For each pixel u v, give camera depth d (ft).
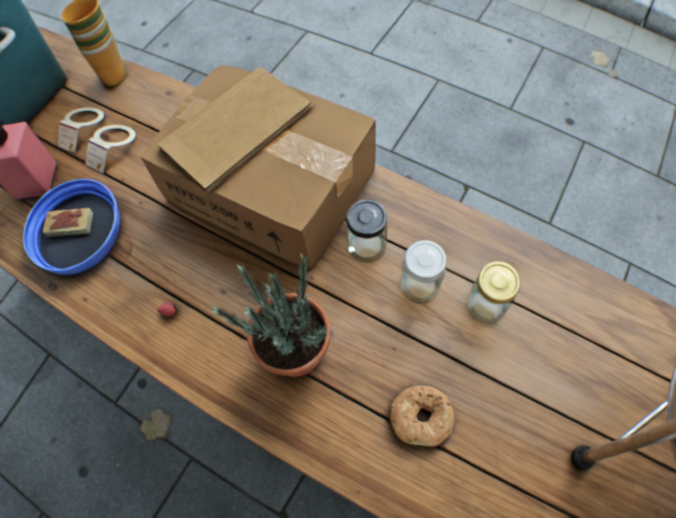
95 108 3.477
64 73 3.578
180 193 2.848
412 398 2.488
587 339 2.664
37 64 3.293
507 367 2.615
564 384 2.561
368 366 2.654
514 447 2.448
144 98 3.485
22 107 3.346
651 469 2.352
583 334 2.665
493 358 2.639
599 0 7.307
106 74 3.432
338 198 2.741
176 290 2.873
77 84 3.593
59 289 2.907
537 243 2.896
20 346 5.555
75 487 4.896
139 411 5.213
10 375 5.413
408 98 6.755
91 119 3.436
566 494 2.338
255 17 7.565
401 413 2.454
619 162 6.227
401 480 2.414
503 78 6.853
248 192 2.597
